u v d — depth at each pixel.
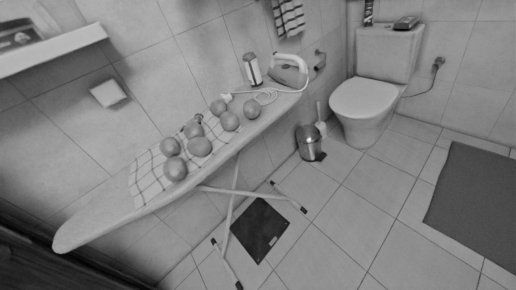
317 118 1.702
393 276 0.872
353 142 1.451
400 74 1.292
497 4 0.928
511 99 1.063
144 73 0.752
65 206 0.707
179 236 1.100
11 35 0.413
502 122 1.144
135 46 0.707
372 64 1.405
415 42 1.145
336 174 1.360
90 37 0.472
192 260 1.154
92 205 0.603
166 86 0.819
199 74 0.898
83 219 0.566
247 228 1.203
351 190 1.243
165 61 0.788
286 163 1.553
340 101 1.295
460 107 1.271
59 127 0.634
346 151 1.490
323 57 1.491
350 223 1.094
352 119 1.208
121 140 0.767
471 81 1.158
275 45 1.143
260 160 1.367
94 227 0.533
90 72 0.645
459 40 1.104
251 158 1.299
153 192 0.580
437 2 1.091
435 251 0.899
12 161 0.584
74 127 0.659
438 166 1.209
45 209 0.670
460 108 1.274
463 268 0.829
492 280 0.779
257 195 1.026
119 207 0.568
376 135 1.409
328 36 1.454
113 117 0.727
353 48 1.641
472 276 0.803
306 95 1.492
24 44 0.431
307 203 1.253
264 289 0.959
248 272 1.035
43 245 0.573
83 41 0.466
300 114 1.515
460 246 0.888
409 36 1.132
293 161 1.550
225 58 0.959
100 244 0.828
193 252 1.190
